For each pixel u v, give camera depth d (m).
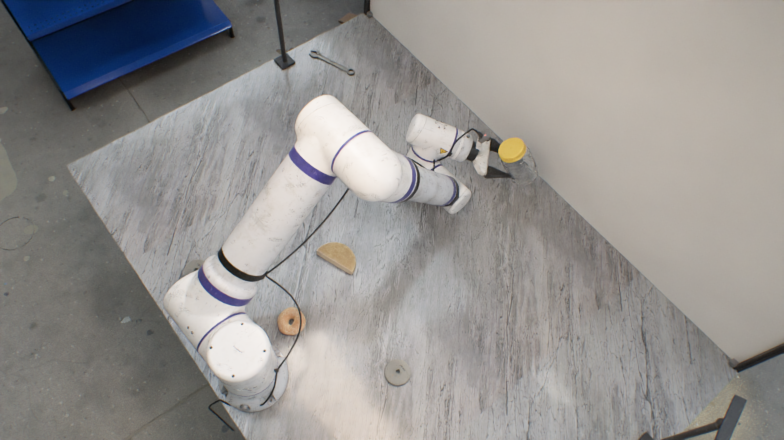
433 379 1.753
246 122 2.152
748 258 1.572
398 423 1.688
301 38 3.319
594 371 1.796
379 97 2.247
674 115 1.511
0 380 2.350
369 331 1.810
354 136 1.348
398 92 2.264
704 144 1.487
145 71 3.136
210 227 1.943
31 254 2.609
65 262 2.601
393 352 1.784
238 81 2.240
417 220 2.005
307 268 1.896
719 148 1.458
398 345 1.795
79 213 2.718
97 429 2.287
